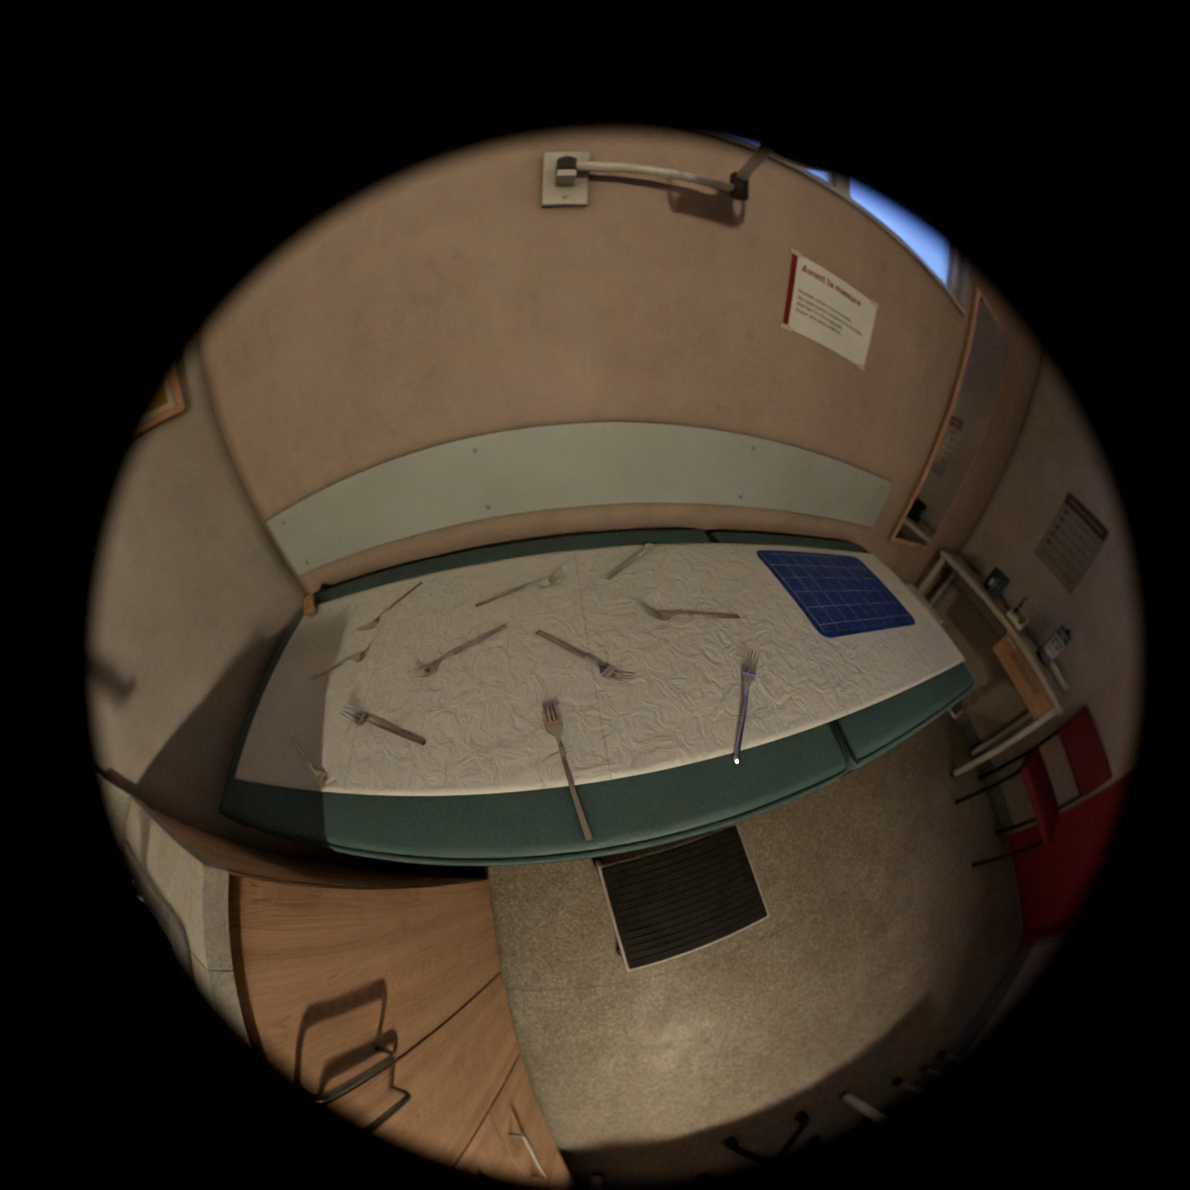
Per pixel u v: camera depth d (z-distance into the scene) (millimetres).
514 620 471
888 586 621
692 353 374
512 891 715
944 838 665
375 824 253
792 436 528
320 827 229
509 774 315
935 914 454
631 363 388
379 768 299
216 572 234
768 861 775
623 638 451
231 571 280
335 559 532
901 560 942
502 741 341
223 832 169
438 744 331
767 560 617
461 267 157
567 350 350
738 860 614
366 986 132
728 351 366
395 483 458
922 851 665
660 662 424
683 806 299
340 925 162
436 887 410
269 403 170
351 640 439
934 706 371
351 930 173
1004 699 698
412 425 384
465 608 490
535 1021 427
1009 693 664
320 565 524
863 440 513
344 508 448
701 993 501
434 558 614
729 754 337
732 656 434
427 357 286
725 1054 324
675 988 521
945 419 364
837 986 414
